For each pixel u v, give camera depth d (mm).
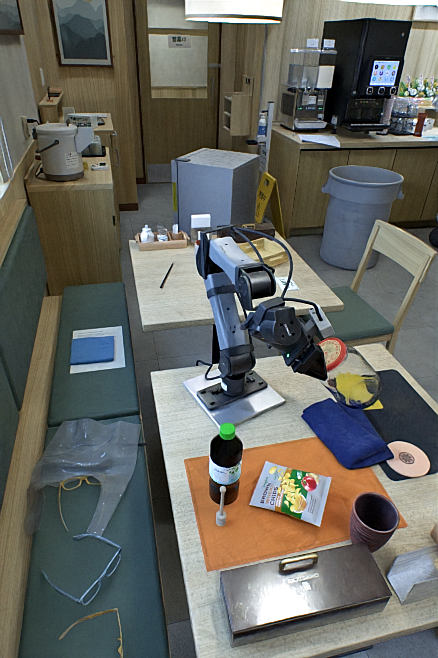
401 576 776
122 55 3764
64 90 3811
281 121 4150
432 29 4219
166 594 1412
